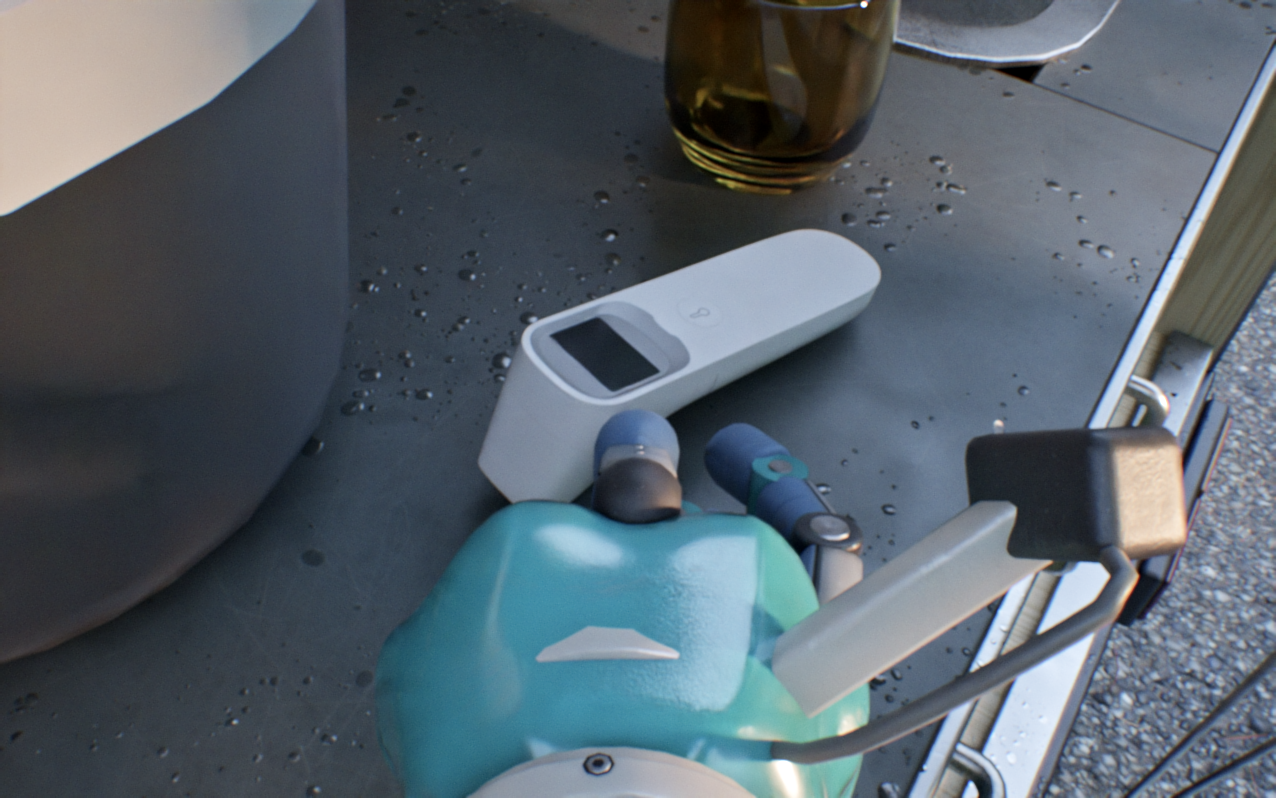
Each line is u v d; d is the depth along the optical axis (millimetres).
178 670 303
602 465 215
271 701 300
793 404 375
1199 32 536
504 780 159
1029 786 751
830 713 195
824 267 383
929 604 173
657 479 201
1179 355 1011
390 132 453
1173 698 1317
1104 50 521
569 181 440
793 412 373
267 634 312
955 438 370
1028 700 790
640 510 199
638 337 335
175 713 296
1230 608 1399
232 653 307
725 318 350
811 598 197
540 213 427
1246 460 1550
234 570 324
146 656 305
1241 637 1374
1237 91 507
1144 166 468
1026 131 478
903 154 463
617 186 440
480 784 169
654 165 449
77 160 189
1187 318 1019
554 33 503
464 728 173
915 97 489
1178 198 456
